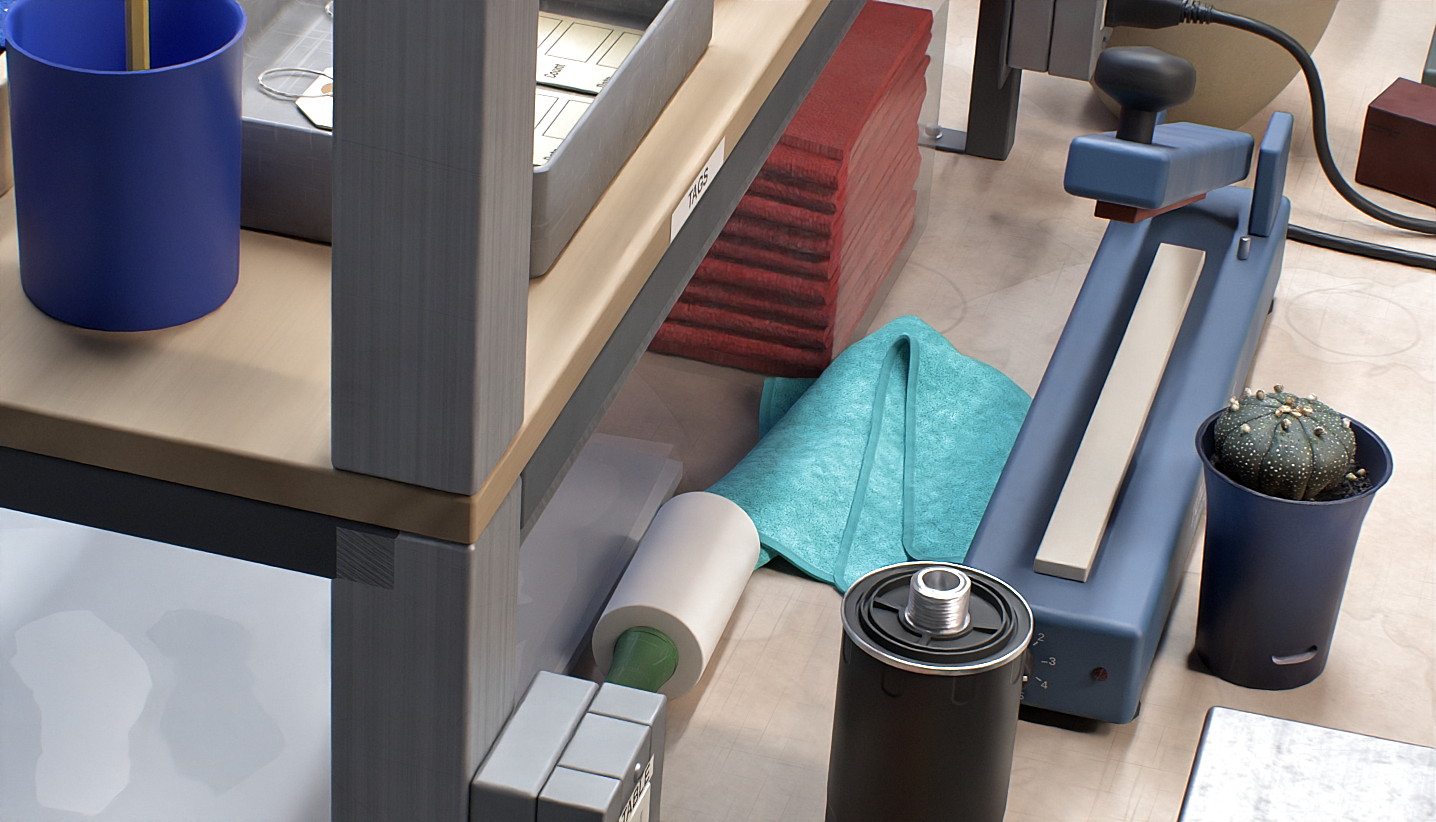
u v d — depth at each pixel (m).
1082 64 1.996
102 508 1.194
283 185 1.279
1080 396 1.755
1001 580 1.613
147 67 1.205
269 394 1.198
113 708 1.572
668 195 1.335
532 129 1.128
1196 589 1.728
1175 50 2.066
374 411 1.143
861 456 1.778
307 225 1.285
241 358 1.217
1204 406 1.754
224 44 1.234
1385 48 2.273
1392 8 2.327
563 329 1.246
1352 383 1.906
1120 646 1.590
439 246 1.105
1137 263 1.876
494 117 1.086
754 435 1.826
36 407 1.183
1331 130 2.166
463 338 1.120
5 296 1.244
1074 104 2.175
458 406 1.133
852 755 1.491
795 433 1.789
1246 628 1.642
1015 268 1.993
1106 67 1.553
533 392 1.208
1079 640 1.595
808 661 1.659
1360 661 1.683
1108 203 1.554
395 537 1.165
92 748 1.545
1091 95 2.187
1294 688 1.661
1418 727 1.640
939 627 1.470
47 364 1.206
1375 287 1.999
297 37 1.426
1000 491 1.678
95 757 1.540
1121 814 1.572
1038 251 2.011
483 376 1.130
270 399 1.195
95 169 1.192
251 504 1.175
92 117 1.182
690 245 1.368
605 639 1.614
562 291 1.268
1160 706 1.643
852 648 1.471
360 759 1.216
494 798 1.208
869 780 1.488
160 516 1.188
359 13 1.072
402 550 1.167
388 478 1.155
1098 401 1.737
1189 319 1.828
